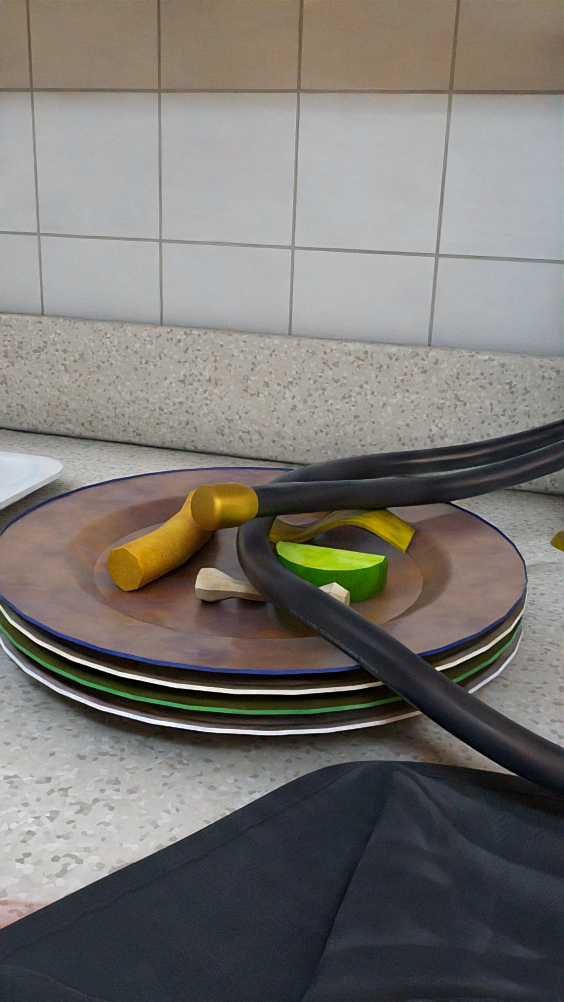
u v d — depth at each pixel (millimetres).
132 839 303
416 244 660
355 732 368
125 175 709
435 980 238
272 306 705
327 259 682
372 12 624
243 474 549
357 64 636
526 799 327
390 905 264
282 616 394
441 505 506
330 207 670
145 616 388
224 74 665
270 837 303
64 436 784
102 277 740
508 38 604
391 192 655
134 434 759
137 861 290
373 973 239
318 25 636
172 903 273
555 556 558
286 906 274
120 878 283
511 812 320
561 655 436
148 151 698
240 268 704
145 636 349
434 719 306
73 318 755
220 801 323
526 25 599
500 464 502
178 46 669
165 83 680
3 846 298
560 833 310
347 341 687
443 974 241
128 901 273
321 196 670
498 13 602
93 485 513
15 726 363
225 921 267
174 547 425
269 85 658
